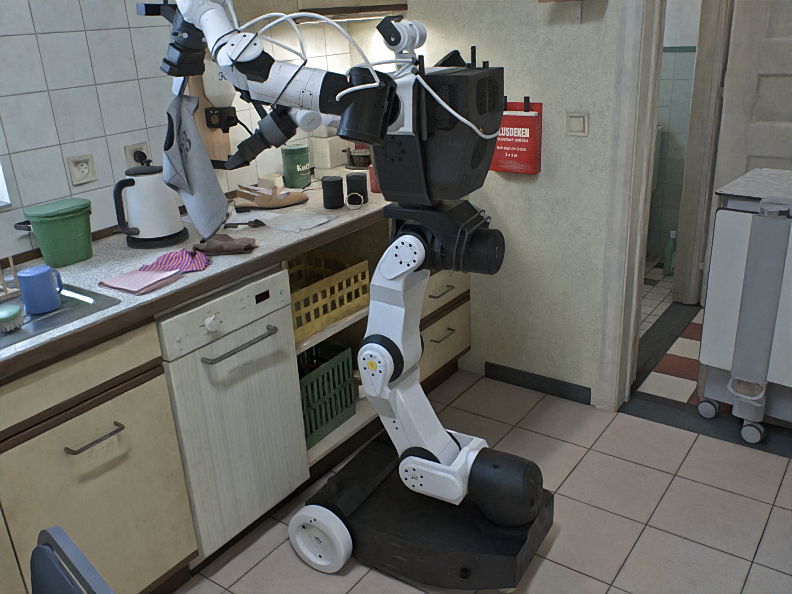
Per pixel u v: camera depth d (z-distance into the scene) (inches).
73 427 64.49
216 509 80.45
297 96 61.09
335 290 95.17
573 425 109.22
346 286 103.57
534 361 118.19
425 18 109.30
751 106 129.56
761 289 93.18
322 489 84.08
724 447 101.90
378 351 77.49
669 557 82.64
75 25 81.42
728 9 128.37
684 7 156.96
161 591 80.15
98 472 67.47
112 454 68.37
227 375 78.14
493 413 113.62
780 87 126.09
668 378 120.97
